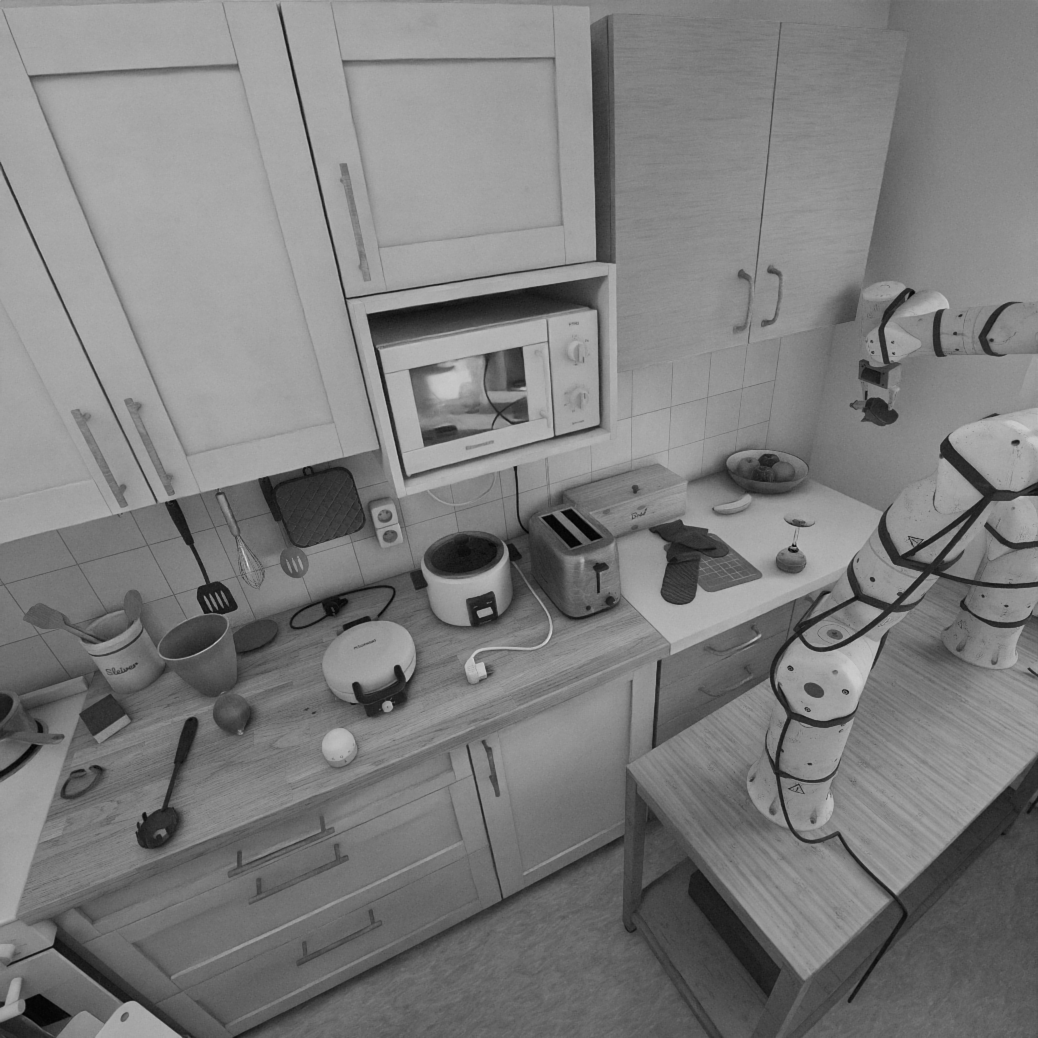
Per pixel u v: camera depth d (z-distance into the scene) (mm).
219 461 941
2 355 759
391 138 844
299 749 1081
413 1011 1388
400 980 1451
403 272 931
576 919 1545
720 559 1497
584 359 1060
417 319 1139
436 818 1241
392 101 822
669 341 1259
